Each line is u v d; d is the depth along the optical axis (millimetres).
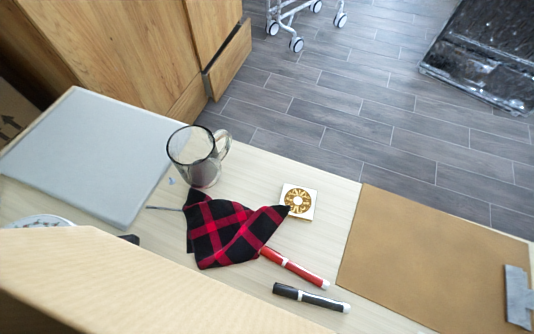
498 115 1651
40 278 158
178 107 1339
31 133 613
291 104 1713
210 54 1436
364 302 441
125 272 208
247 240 484
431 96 1741
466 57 1593
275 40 2061
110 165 566
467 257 473
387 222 508
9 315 242
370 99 1731
